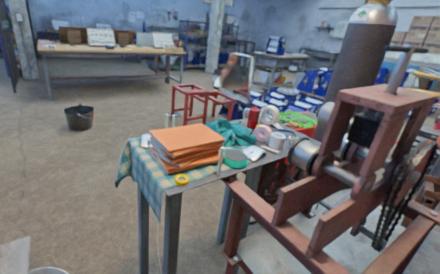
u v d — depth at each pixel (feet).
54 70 18.066
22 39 14.022
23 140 7.985
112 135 8.887
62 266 4.120
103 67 20.780
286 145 3.144
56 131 8.798
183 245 4.720
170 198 2.257
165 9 27.463
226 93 11.297
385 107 1.502
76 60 22.824
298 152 2.113
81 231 4.821
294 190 1.876
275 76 16.804
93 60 23.639
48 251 4.356
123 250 4.506
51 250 4.380
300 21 29.274
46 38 22.543
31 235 4.636
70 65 20.351
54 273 2.960
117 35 15.022
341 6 25.093
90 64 21.550
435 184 3.073
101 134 8.885
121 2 24.824
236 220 2.421
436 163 3.996
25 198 5.534
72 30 13.105
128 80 17.133
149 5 26.439
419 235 2.022
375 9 3.976
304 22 28.849
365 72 4.262
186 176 2.235
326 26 26.694
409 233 2.033
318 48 26.664
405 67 1.702
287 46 31.323
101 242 4.625
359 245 2.983
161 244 4.699
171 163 2.258
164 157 2.351
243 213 2.426
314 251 1.673
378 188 1.991
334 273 1.600
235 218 2.430
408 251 1.856
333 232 1.753
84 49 11.917
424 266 2.778
